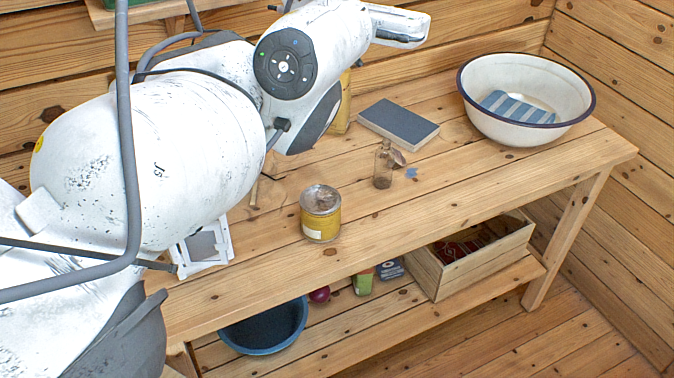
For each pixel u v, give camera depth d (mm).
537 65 1332
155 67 425
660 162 1360
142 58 419
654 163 1377
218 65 563
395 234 1025
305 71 499
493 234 1652
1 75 941
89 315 259
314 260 975
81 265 270
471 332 1671
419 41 643
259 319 1419
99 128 268
